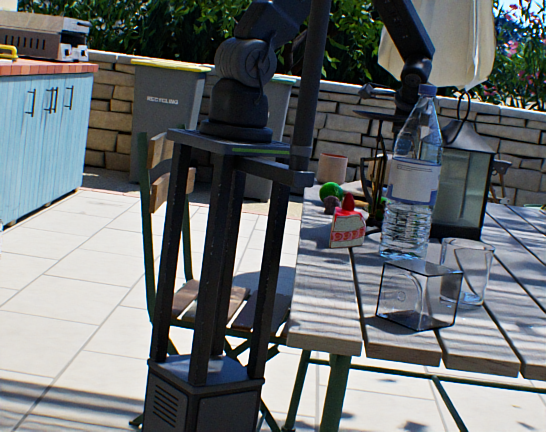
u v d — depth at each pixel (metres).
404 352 1.131
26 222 5.133
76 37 6.202
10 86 4.549
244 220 6.138
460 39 4.770
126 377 2.973
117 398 2.784
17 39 5.585
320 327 1.165
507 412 3.111
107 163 7.650
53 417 2.579
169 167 6.987
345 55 41.109
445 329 1.233
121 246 4.869
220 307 1.859
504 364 1.126
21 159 4.911
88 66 6.010
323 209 2.132
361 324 1.264
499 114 7.485
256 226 5.972
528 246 2.002
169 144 2.313
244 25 1.684
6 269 4.083
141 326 3.539
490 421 3.007
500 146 7.494
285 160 1.706
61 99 5.535
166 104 6.891
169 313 1.784
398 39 1.901
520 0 8.900
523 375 1.129
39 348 3.125
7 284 3.845
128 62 7.498
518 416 3.084
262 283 1.751
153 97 6.885
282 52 11.257
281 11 1.691
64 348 3.163
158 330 1.778
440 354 1.129
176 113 6.901
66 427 2.519
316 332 1.141
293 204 7.124
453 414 2.223
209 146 1.625
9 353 3.032
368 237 1.848
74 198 6.097
